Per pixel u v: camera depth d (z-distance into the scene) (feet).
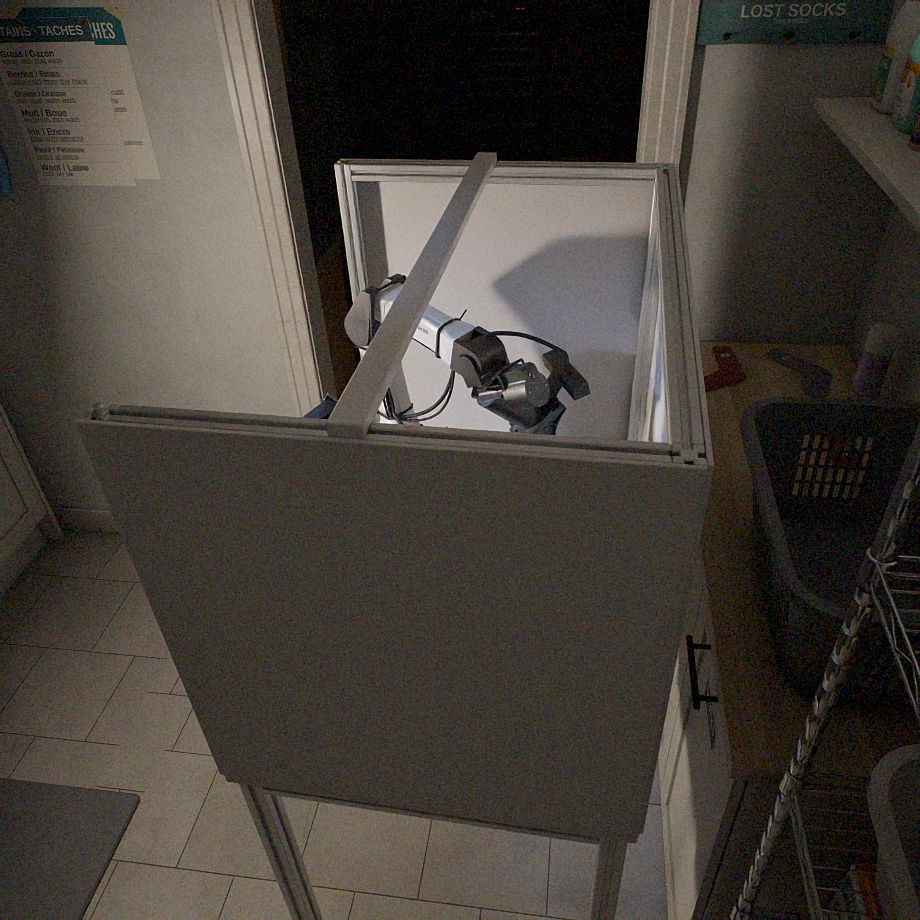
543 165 4.465
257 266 7.187
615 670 2.766
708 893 4.524
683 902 5.036
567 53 19.729
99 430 2.498
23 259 7.488
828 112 5.224
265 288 7.314
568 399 5.428
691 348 2.720
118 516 2.733
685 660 5.485
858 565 4.667
